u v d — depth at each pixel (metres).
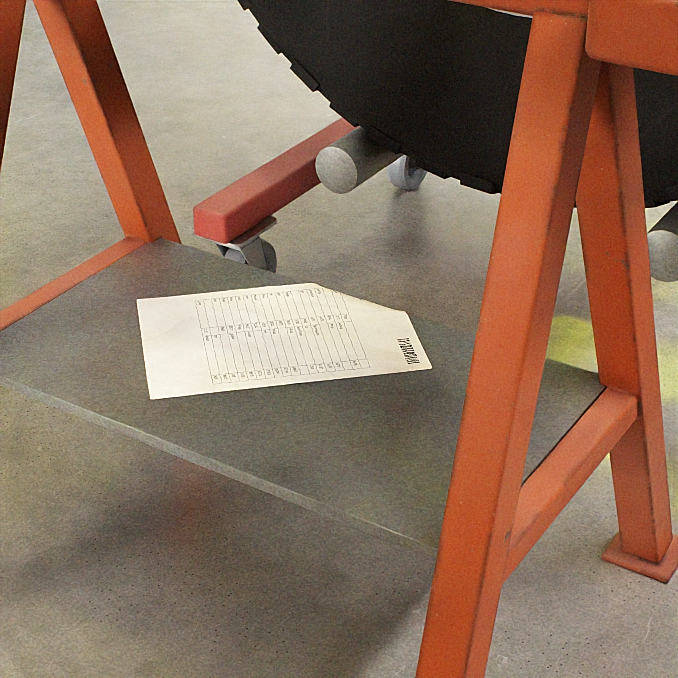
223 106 2.058
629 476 1.085
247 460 0.937
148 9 2.451
